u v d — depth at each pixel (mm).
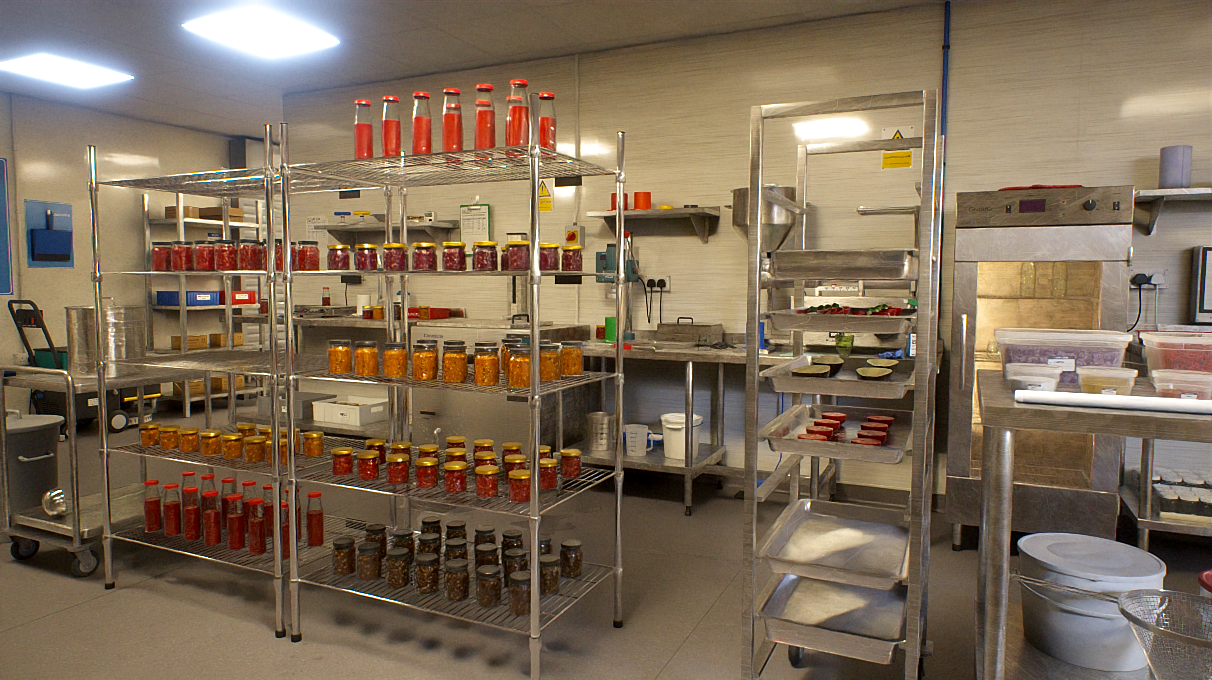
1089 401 1417
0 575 2898
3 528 3025
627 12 3769
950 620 2549
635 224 4365
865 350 3759
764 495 1758
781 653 2316
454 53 4460
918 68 3682
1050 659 1741
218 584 2822
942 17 3624
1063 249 2903
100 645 2346
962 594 2764
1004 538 1469
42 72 4888
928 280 1541
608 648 2343
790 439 1688
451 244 2127
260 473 2414
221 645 2350
